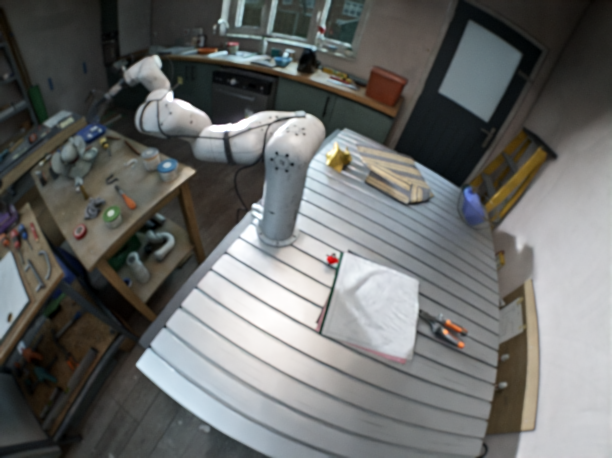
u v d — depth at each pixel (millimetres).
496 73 1134
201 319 479
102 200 664
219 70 1572
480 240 868
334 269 647
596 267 409
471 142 1679
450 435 388
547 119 892
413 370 492
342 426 391
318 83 1407
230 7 1643
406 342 533
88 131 960
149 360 389
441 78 1435
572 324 449
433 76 1458
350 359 491
